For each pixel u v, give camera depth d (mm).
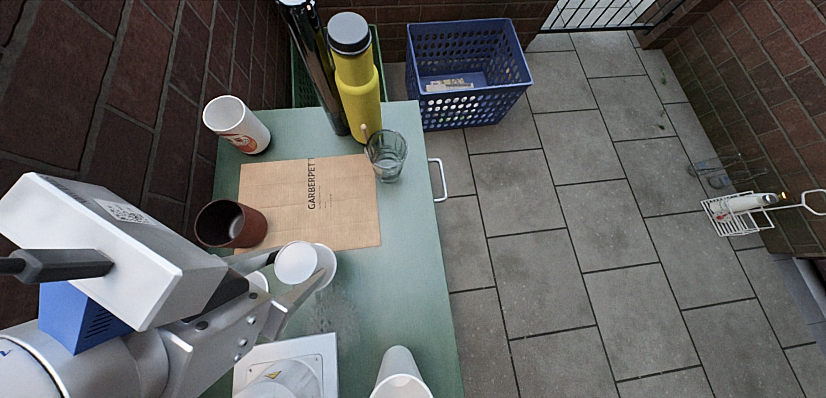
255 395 295
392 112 524
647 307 1010
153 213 361
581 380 916
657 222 1124
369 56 301
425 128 1142
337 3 965
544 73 1337
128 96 341
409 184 479
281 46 950
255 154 476
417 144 505
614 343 961
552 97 1293
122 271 82
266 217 438
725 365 964
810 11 951
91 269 77
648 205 1146
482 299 976
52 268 68
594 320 981
